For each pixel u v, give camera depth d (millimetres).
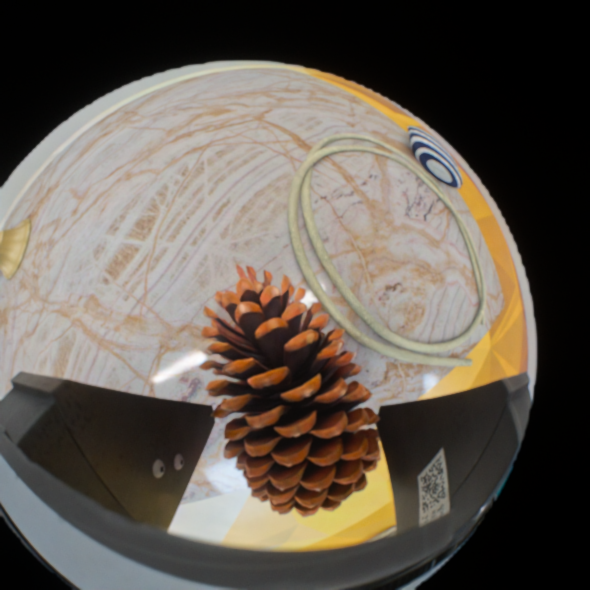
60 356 180
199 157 145
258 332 97
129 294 166
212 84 119
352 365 119
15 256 159
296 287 155
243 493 183
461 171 97
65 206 159
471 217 119
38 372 187
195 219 154
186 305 163
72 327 174
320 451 96
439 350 144
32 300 176
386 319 152
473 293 137
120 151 146
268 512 185
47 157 144
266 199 148
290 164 141
